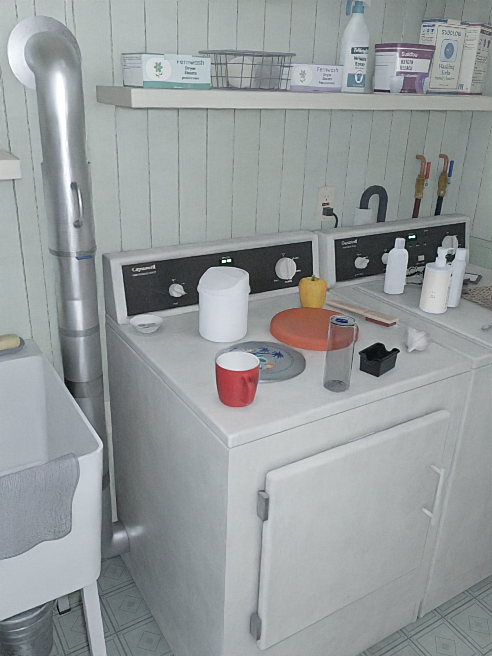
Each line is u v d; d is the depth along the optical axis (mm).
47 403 1497
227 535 1173
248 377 1130
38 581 1158
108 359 1667
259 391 1236
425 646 1717
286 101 1465
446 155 2132
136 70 1297
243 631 1314
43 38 1265
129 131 1526
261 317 1623
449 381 1394
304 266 1824
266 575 1236
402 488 1388
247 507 1174
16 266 1496
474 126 2103
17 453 1534
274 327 1497
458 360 1410
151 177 1602
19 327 1556
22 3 1301
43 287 1552
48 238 1422
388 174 2057
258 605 1290
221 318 1427
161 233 1677
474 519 1715
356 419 1259
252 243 1716
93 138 1485
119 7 1409
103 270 1565
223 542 1188
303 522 1233
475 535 1756
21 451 1538
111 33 1421
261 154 1759
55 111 1282
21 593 1147
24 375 1481
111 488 1905
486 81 2032
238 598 1263
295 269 1780
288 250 1783
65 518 1111
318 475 1203
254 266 1728
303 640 1459
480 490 1671
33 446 1551
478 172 2122
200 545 1302
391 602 1628
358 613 1554
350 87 1684
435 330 1578
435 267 1624
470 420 1507
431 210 2239
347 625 1546
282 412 1161
